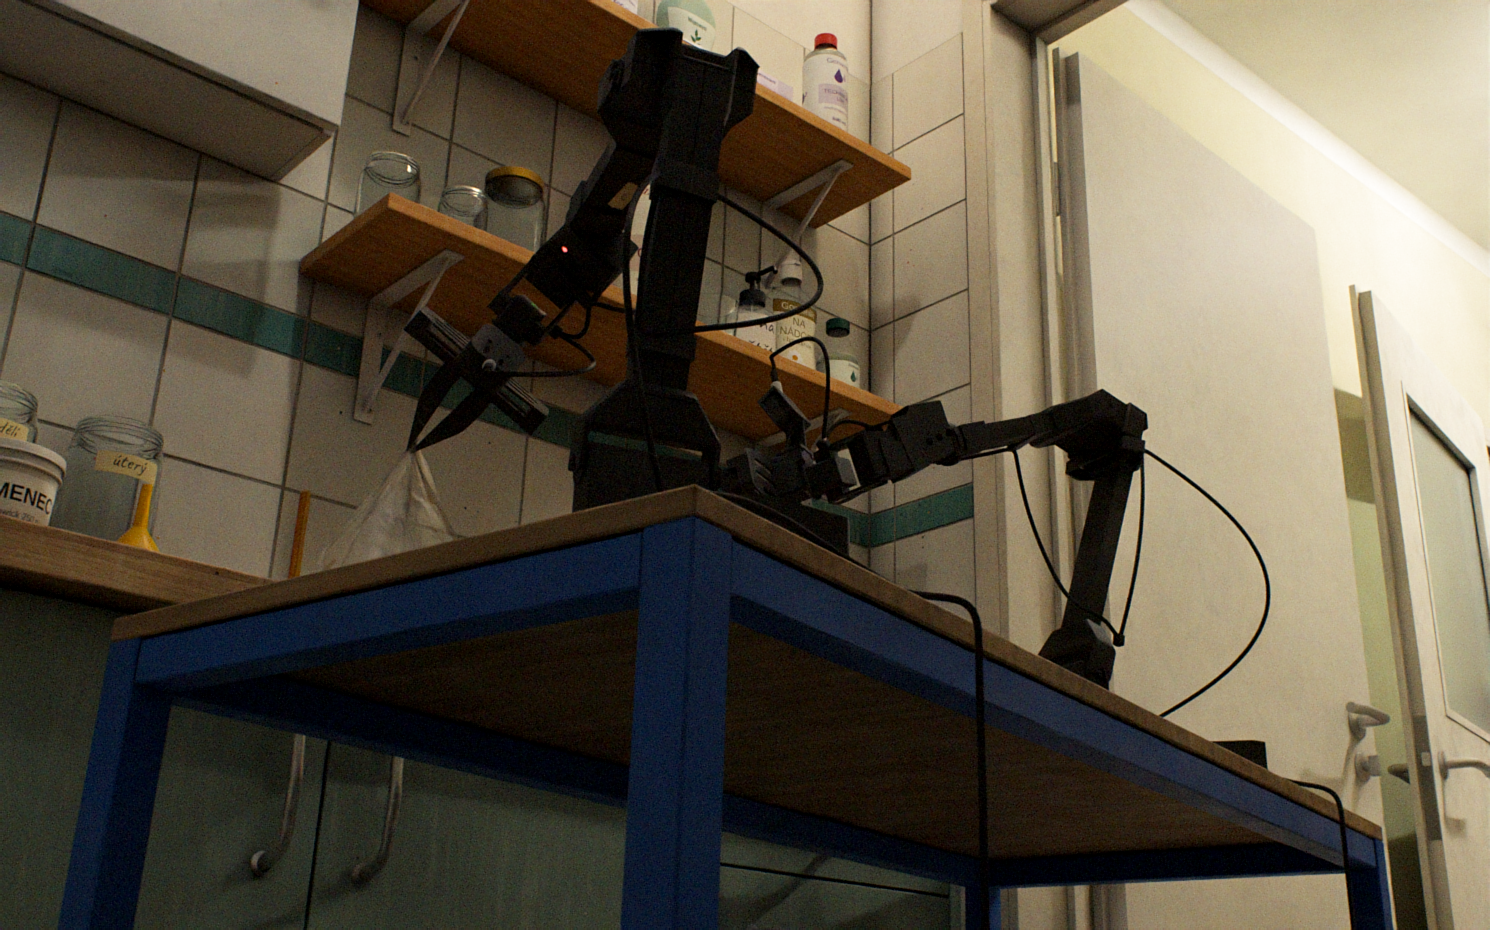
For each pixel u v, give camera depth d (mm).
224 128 1663
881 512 2280
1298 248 2882
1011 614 2031
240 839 1286
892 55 2554
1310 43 3394
